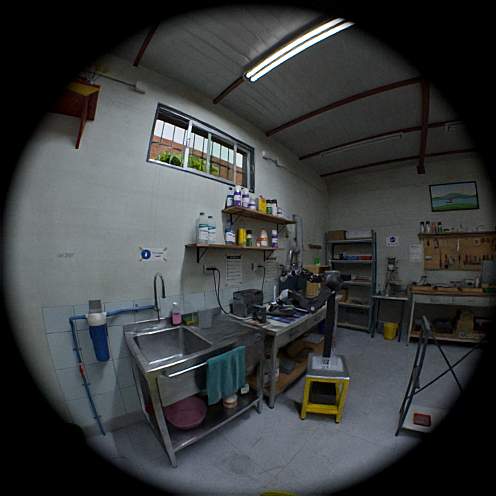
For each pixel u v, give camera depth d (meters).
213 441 0.972
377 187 2.987
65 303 0.811
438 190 2.190
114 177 1.027
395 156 2.356
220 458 0.830
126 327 1.073
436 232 2.297
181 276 1.417
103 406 0.874
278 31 0.828
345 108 1.593
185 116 1.392
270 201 1.936
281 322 1.477
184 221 1.436
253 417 1.238
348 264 3.428
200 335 1.152
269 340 1.410
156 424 0.895
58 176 0.761
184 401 1.113
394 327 2.341
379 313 2.966
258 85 1.397
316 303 1.145
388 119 1.604
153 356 1.110
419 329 2.097
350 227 3.396
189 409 1.091
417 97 1.151
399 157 2.357
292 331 1.527
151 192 1.229
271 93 1.500
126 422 0.963
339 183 3.517
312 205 3.116
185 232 1.444
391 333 2.362
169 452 0.704
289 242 2.542
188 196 1.456
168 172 1.317
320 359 1.372
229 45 0.957
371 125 1.785
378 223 3.013
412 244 2.593
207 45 0.938
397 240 2.776
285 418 1.213
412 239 2.592
